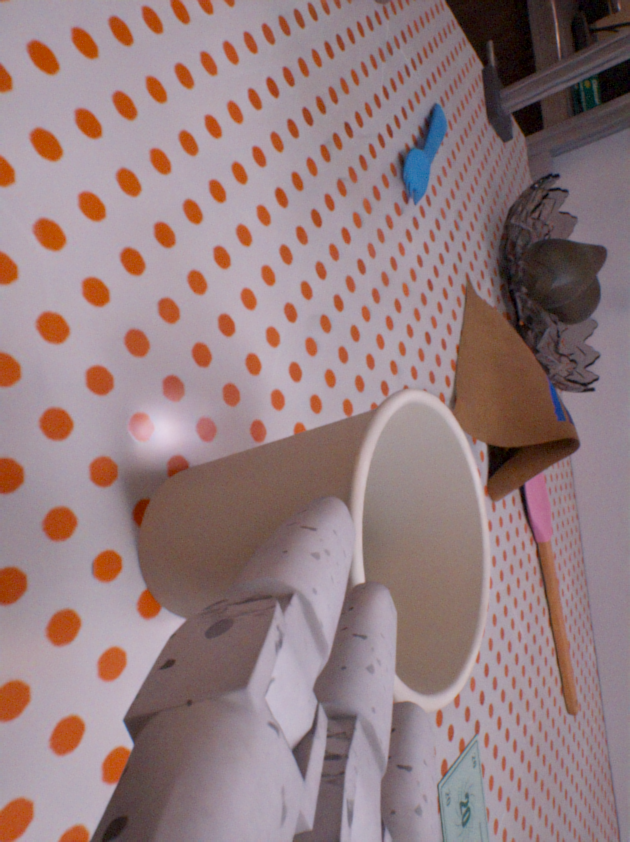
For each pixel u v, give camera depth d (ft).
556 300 1.721
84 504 0.516
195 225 0.683
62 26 0.562
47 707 0.466
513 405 1.413
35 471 0.482
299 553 0.212
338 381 0.910
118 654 0.525
